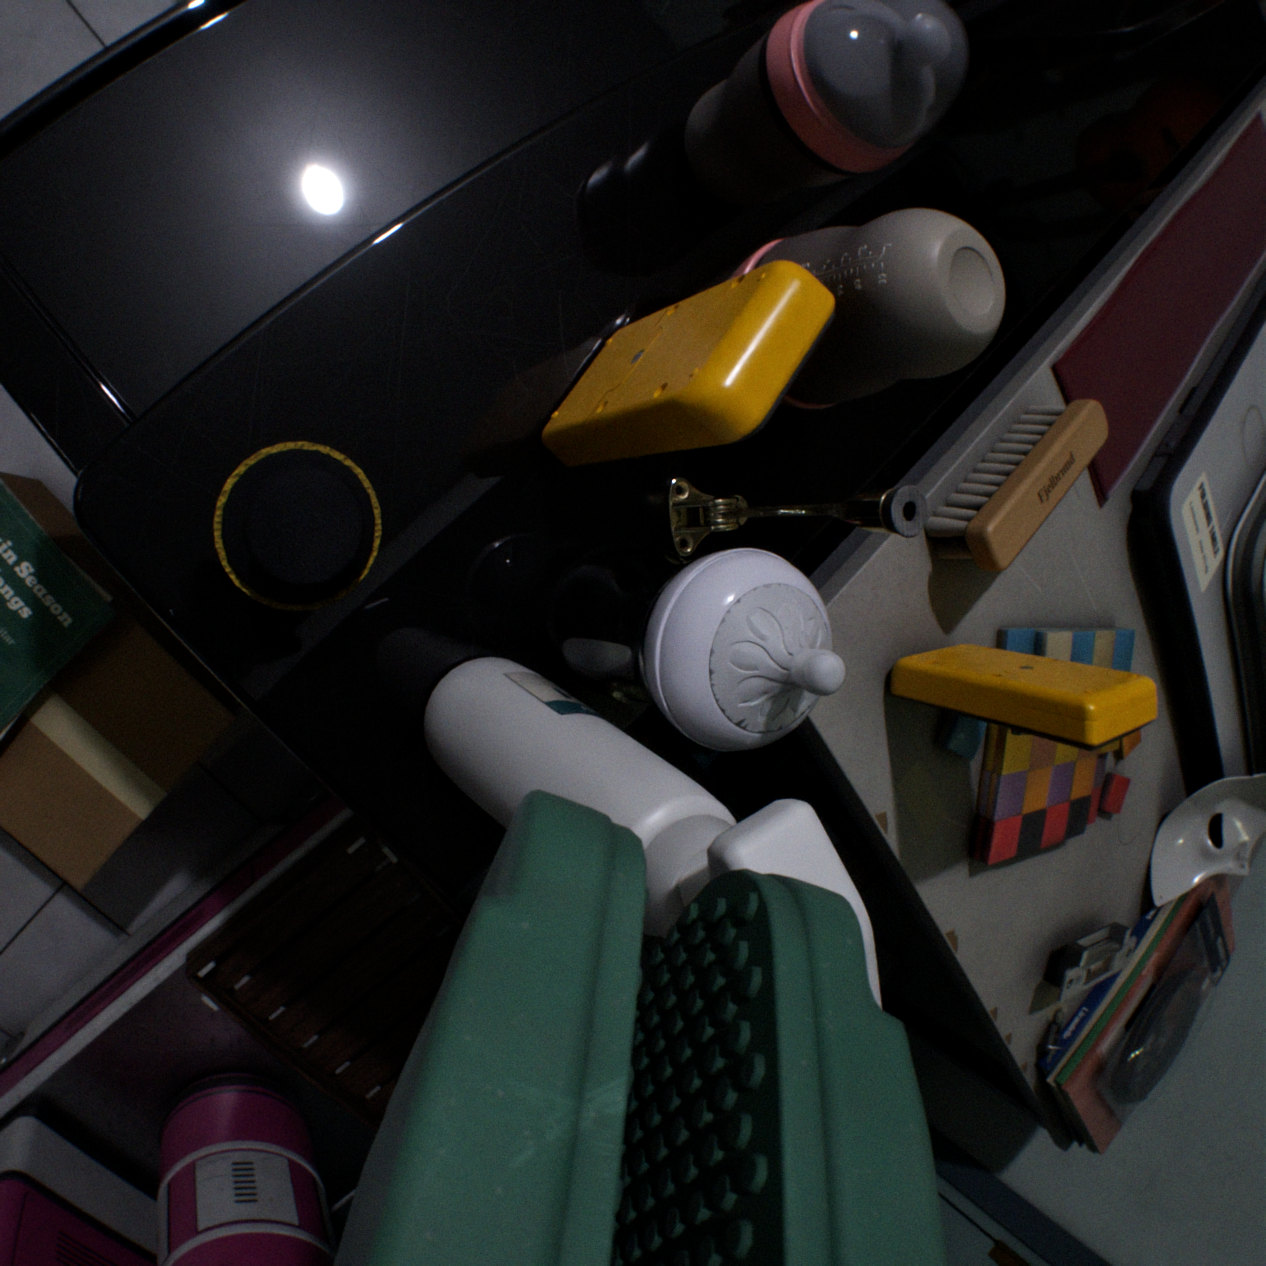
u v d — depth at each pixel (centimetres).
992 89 43.0
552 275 33.6
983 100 42.8
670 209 35.3
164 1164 85.8
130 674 86.5
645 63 45.5
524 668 33.6
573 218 33.5
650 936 160.3
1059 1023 62.8
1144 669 59.3
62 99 33.1
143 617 91.5
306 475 26.8
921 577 44.9
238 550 28.8
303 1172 88.2
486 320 32.8
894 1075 5.5
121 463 27.7
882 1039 5.7
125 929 115.2
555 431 32.7
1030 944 58.9
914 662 42.6
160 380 38.0
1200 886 65.9
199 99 36.6
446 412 32.9
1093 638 51.5
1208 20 54.9
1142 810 63.8
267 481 26.3
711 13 46.8
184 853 117.7
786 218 38.1
